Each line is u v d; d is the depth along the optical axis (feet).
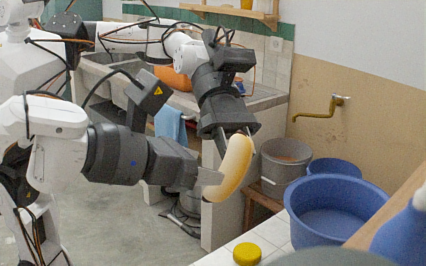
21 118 1.284
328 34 5.702
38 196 3.409
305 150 6.469
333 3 5.432
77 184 8.887
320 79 6.103
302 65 6.304
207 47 2.449
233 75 2.281
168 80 6.715
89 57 9.650
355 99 5.683
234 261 2.774
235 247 2.822
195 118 5.785
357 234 1.044
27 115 1.295
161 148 1.796
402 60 4.837
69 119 1.422
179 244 7.076
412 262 0.686
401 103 5.055
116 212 7.935
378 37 5.029
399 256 0.702
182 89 6.497
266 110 6.401
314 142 6.590
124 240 7.096
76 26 2.934
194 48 2.513
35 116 1.315
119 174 1.610
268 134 6.694
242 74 7.433
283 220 3.295
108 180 1.617
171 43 3.001
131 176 1.648
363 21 5.135
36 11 2.382
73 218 7.625
